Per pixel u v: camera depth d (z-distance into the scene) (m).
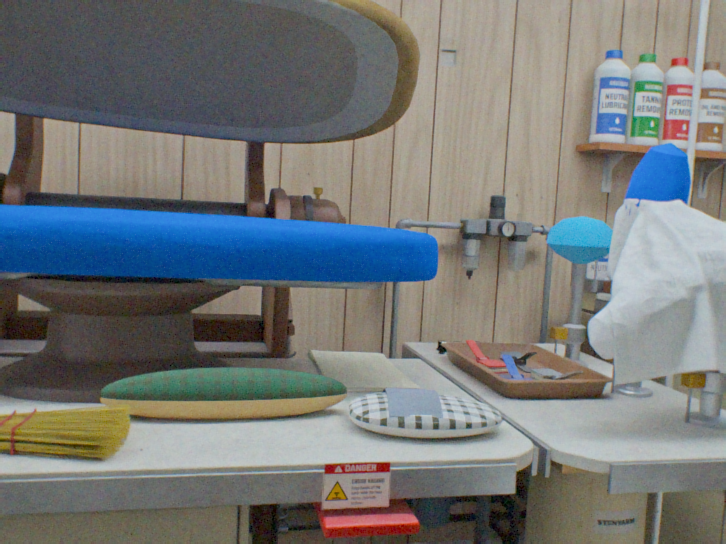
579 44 1.861
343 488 0.817
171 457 0.805
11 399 0.992
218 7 1.196
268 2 1.205
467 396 1.142
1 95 1.228
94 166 1.624
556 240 1.466
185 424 0.924
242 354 1.363
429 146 1.797
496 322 1.887
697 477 0.962
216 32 1.221
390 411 0.909
